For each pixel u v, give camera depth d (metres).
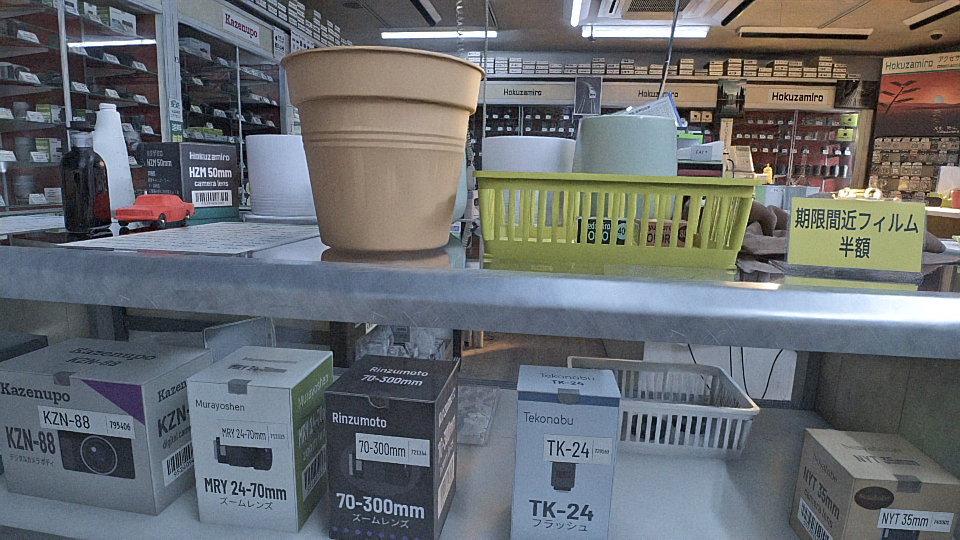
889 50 5.507
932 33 4.727
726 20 4.570
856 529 0.498
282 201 0.835
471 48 6.210
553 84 5.877
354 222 0.509
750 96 5.619
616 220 0.495
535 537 0.562
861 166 5.576
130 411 0.577
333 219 0.518
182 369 0.633
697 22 4.897
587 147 0.705
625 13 4.610
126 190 0.945
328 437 0.551
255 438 0.563
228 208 0.913
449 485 0.624
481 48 6.197
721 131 5.709
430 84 0.476
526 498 0.555
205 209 0.875
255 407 0.557
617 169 0.679
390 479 0.548
